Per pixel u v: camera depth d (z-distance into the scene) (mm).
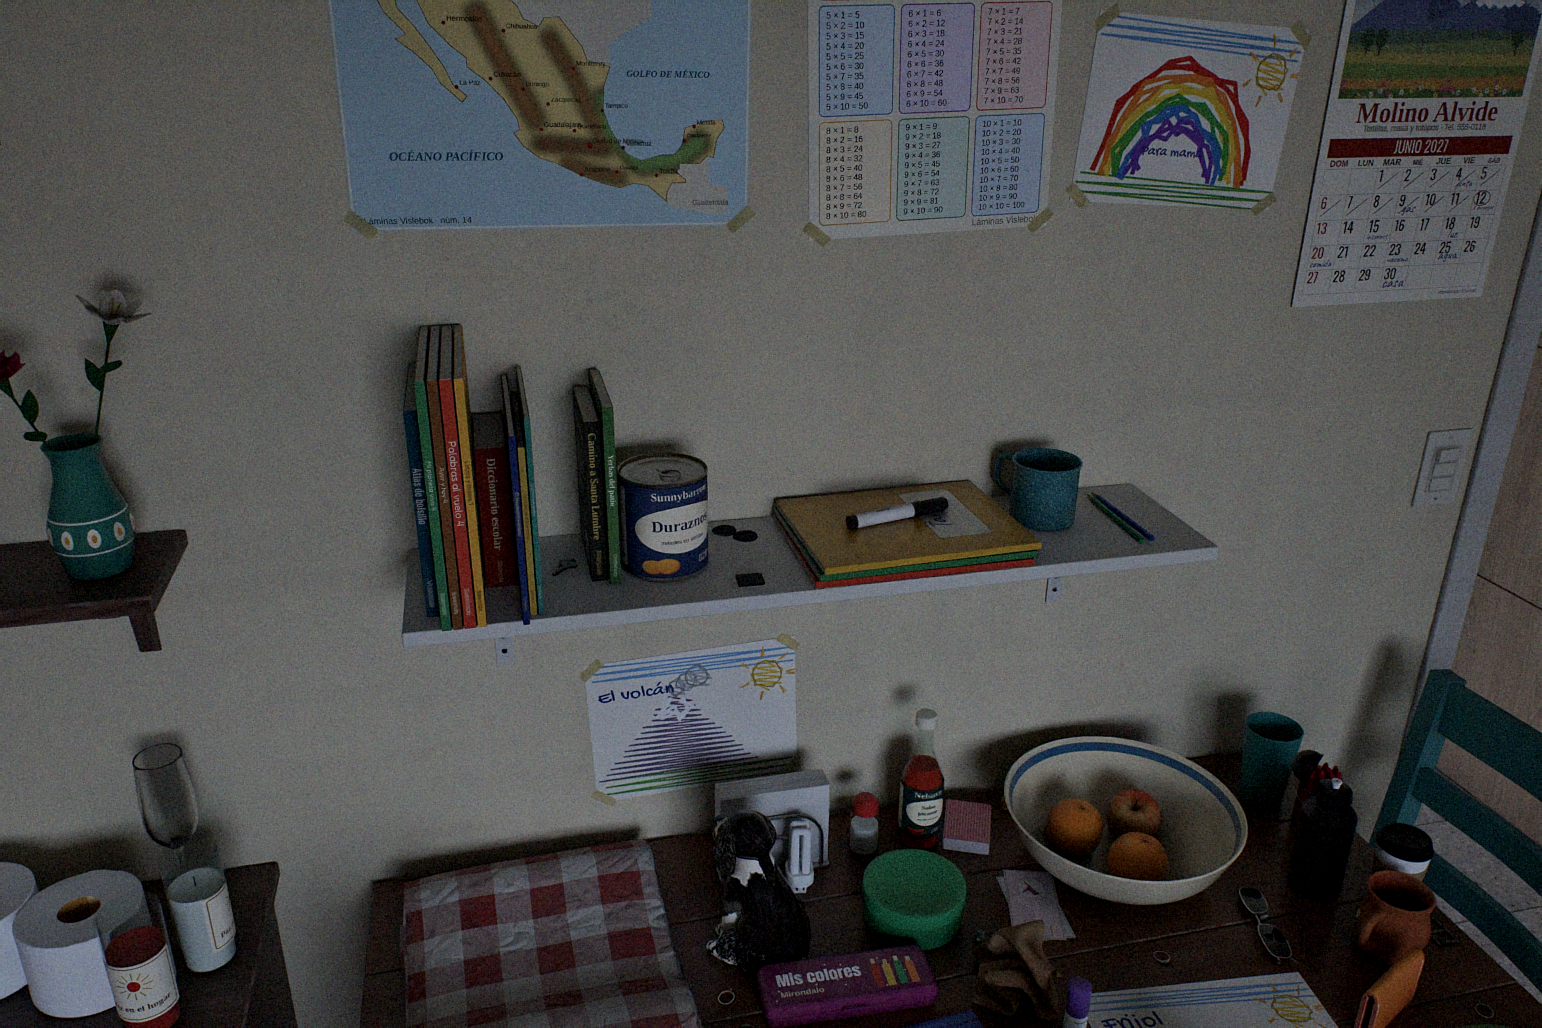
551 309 1345
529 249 1314
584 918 1470
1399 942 1414
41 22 1126
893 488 1527
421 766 1526
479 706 1513
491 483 1273
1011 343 1501
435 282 1303
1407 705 1919
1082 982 1286
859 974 1382
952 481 1556
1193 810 1636
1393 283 1599
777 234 1375
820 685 1628
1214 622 1755
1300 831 1538
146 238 1217
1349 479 1714
